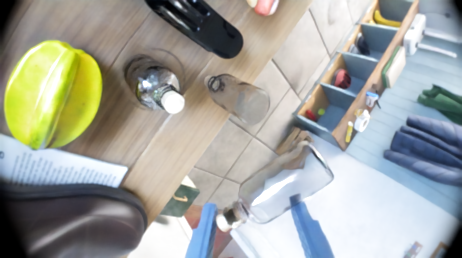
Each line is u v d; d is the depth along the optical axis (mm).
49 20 166
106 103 226
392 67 1691
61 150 214
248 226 2122
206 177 1702
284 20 322
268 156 2089
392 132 1779
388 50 1687
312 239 137
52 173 214
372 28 1922
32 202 186
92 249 215
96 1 182
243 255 2747
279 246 1941
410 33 1719
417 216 1433
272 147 2064
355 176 1828
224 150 1693
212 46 236
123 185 279
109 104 229
